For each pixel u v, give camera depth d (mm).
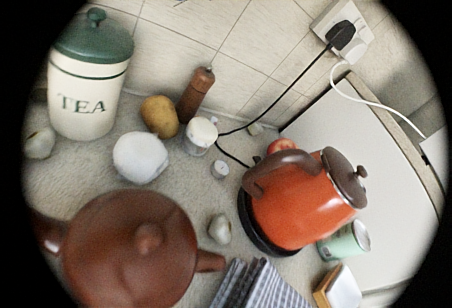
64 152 243
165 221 161
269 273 246
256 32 344
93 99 217
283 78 470
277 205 310
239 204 370
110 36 190
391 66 548
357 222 416
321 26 335
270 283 245
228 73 411
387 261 391
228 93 462
